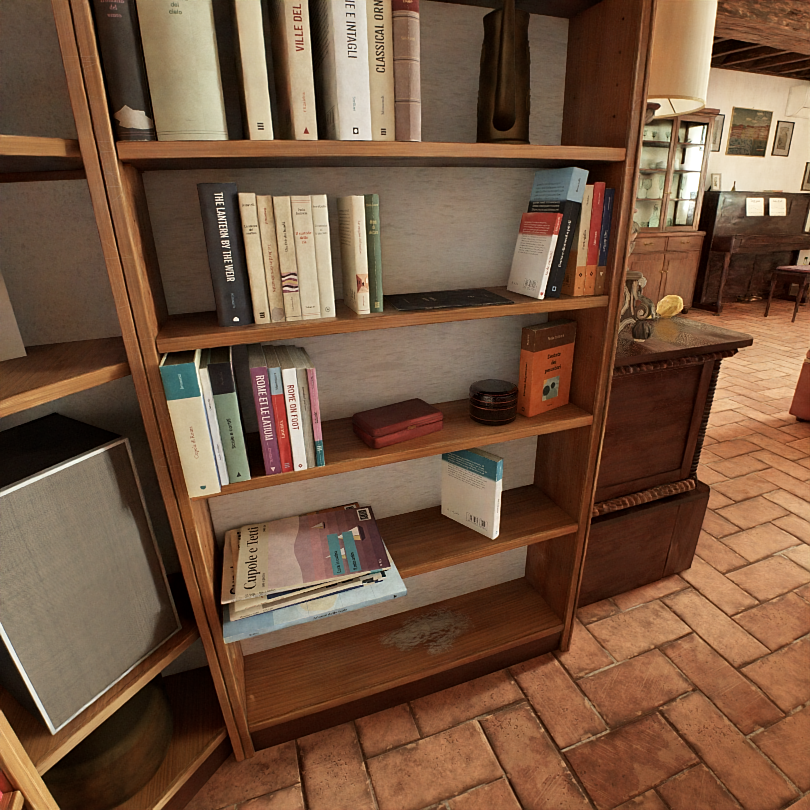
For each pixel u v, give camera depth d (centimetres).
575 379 104.8
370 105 66.2
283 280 73.7
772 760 97.7
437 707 113.2
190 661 111.7
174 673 111.4
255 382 74.9
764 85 482.2
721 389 300.2
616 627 133.4
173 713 102.1
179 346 69.0
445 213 94.4
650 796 93.1
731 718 107.0
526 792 95.1
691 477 140.9
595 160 80.5
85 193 73.9
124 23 54.2
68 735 69.0
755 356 362.5
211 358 75.1
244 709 99.9
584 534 112.3
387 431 88.4
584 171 82.0
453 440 91.8
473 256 99.6
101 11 53.1
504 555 133.8
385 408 96.5
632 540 137.3
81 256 76.7
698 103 104.3
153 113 60.7
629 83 78.4
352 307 83.1
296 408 78.3
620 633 131.4
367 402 103.3
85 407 85.0
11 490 59.7
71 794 76.2
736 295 527.8
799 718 105.7
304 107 63.2
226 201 67.6
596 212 86.0
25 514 61.7
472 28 84.0
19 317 76.7
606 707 111.5
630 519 133.5
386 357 101.1
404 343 101.3
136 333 66.2
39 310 77.3
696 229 476.7
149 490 94.2
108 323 81.5
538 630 121.4
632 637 129.9
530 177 97.6
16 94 66.6
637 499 132.7
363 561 91.1
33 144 53.3
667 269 471.5
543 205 88.8
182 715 101.7
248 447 90.8
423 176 90.5
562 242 85.4
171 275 82.3
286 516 106.5
